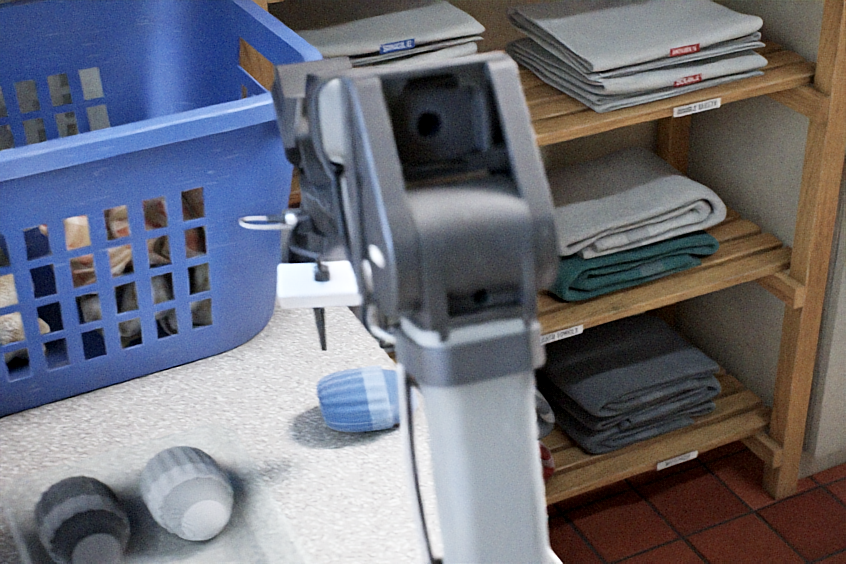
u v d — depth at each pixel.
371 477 1.111
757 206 2.401
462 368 0.659
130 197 1.127
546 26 2.075
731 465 2.552
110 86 1.425
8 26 1.358
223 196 1.172
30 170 1.047
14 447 1.160
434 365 0.659
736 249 2.303
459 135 0.703
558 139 1.932
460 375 0.659
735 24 2.029
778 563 2.316
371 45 1.760
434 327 0.653
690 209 2.229
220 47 1.397
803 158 2.251
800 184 2.275
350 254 0.758
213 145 1.136
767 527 2.397
